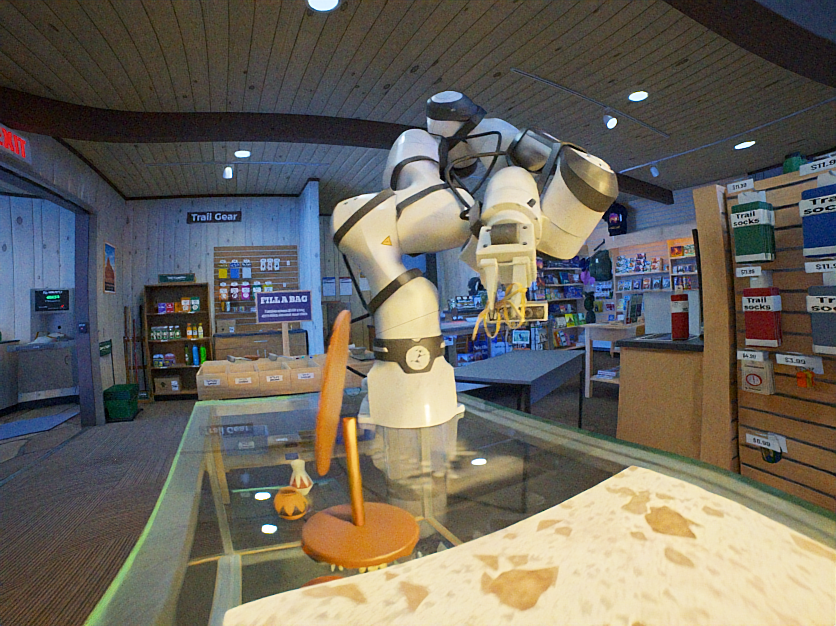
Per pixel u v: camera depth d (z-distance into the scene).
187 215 4.803
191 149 3.372
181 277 4.556
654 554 0.223
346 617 0.192
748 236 1.085
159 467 2.350
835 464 1.052
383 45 2.161
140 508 1.798
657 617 0.182
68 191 2.670
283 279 5.355
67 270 4.079
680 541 0.233
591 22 1.848
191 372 4.757
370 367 2.350
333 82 2.583
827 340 0.945
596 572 0.214
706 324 1.309
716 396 1.261
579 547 0.243
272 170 4.374
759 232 1.057
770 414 1.147
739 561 0.219
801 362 1.001
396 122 3.384
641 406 1.653
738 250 1.115
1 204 3.862
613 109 2.915
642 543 0.235
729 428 1.216
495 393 4.622
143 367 4.343
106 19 1.664
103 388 3.450
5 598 1.373
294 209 5.468
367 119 3.281
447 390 0.654
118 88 2.161
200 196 4.882
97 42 1.795
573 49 2.133
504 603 0.198
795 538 0.242
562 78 2.535
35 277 3.940
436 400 0.627
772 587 0.206
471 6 1.780
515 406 3.972
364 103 2.970
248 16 1.713
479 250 0.463
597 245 7.160
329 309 5.650
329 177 4.869
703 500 0.277
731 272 1.264
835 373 1.030
